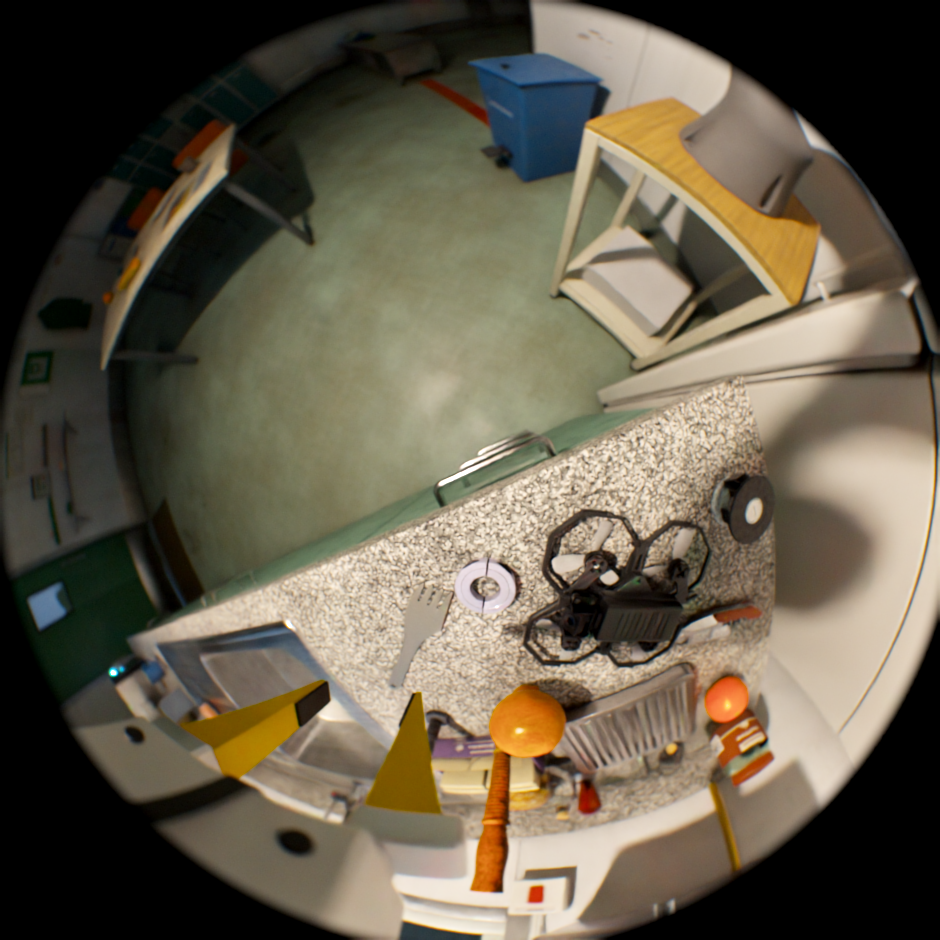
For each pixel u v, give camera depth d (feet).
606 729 0.784
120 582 3.593
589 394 3.443
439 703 0.915
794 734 0.440
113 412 4.383
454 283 3.414
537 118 1.642
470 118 2.731
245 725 0.174
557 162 2.566
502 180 3.020
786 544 0.897
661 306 2.412
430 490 2.686
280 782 1.344
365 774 1.212
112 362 4.207
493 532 0.776
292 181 3.287
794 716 0.546
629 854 0.399
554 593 0.783
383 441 3.862
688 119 0.511
